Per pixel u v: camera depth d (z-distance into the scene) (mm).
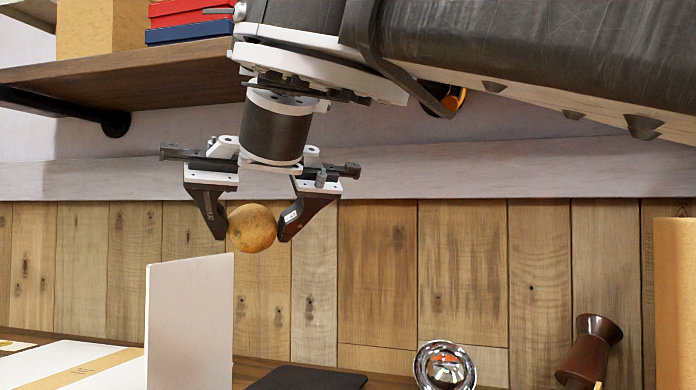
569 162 669
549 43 77
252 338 852
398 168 753
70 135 1022
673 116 80
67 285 1009
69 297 1006
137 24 777
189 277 548
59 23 778
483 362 716
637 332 650
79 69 703
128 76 710
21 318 1050
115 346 858
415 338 752
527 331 697
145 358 479
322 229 813
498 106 723
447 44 87
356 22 98
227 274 629
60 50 774
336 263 803
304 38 116
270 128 359
